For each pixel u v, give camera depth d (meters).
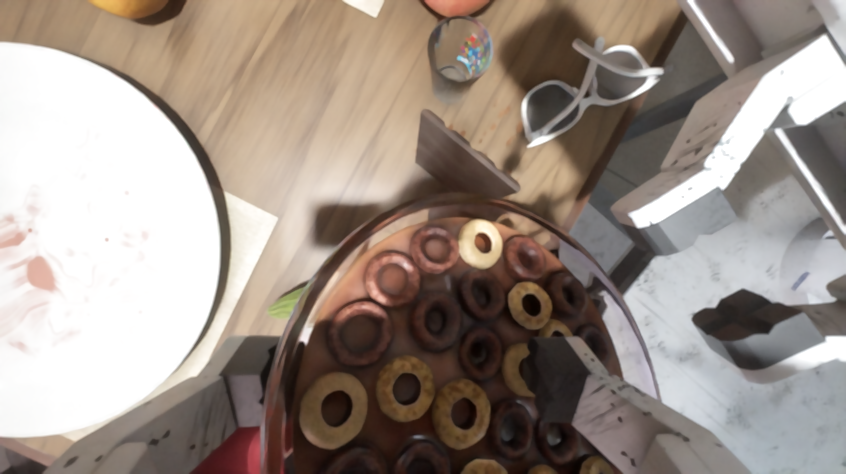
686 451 0.060
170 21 0.273
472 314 0.105
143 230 0.273
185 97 0.277
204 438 0.072
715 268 0.316
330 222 0.288
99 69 0.253
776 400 0.326
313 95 0.282
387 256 0.100
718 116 0.074
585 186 0.298
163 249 0.274
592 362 0.084
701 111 0.081
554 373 0.080
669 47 0.295
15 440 0.283
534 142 0.288
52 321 0.272
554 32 0.290
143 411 0.063
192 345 0.269
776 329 0.076
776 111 0.066
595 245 0.815
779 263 0.319
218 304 0.286
